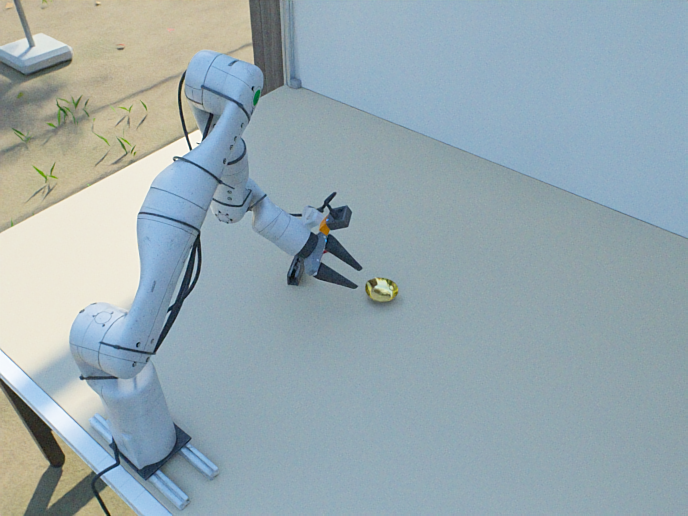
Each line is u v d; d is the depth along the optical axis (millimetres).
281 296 1366
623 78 1424
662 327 1306
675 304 1358
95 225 1549
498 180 1715
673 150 1438
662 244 1513
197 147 881
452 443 1093
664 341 1277
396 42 1780
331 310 1335
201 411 1139
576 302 1360
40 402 1154
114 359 818
